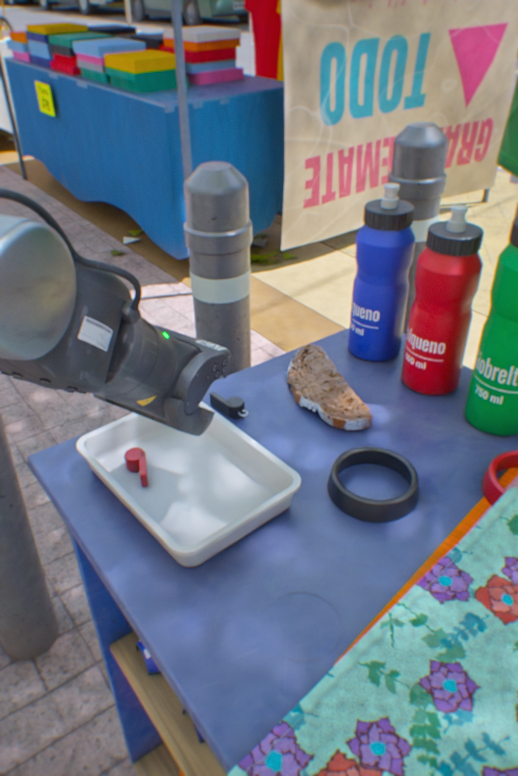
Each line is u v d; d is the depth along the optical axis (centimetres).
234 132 269.9
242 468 67.1
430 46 289.3
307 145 273.0
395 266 76.5
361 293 80.0
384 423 73.6
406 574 55.6
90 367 35.6
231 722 45.2
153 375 44.2
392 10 269.1
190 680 47.9
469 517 60.9
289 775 41.7
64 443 71.8
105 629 86.9
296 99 259.0
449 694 46.0
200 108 256.0
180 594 54.4
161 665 49.3
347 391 76.7
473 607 52.0
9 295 27.6
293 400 77.8
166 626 51.8
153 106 253.8
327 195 292.6
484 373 68.2
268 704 46.2
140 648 83.7
